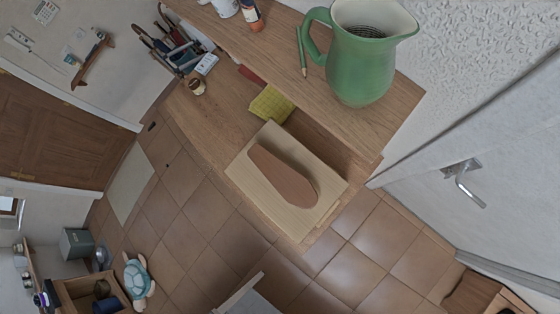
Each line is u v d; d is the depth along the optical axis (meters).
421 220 1.462
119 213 1.431
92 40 0.753
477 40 0.177
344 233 1.445
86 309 0.838
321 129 0.712
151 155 1.573
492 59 0.180
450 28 0.190
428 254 1.401
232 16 0.347
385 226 1.454
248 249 1.412
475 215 0.694
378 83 0.216
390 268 1.383
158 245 1.389
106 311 0.910
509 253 0.705
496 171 0.414
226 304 0.807
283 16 0.342
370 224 1.458
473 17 0.159
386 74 0.210
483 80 0.211
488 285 1.031
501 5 0.127
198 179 1.527
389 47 0.166
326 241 1.432
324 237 1.439
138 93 1.395
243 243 1.422
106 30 0.812
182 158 1.567
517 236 0.546
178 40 1.173
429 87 0.297
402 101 0.301
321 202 0.533
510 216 0.499
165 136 1.614
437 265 1.379
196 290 1.316
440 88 0.281
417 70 0.286
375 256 1.406
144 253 1.363
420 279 1.358
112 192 1.477
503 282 0.933
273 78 0.310
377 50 0.166
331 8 0.160
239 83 0.756
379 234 1.442
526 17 0.117
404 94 0.303
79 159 1.077
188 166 1.551
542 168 0.288
